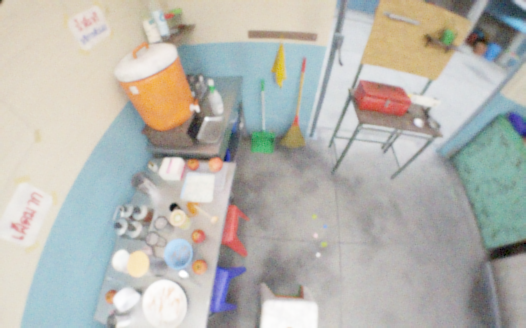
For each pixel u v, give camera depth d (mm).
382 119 1217
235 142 1751
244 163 1960
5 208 319
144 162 1080
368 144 2096
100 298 657
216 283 967
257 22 1091
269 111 1824
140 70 622
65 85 495
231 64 1401
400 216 1610
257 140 2124
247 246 1513
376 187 1787
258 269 1413
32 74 357
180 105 870
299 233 1565
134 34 784
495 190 1287
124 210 783
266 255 1472
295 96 1630
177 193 965
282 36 1152
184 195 949
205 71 1469
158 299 681
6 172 323
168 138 1003
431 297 1187
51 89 442
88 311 603
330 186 1803
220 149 1081
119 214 880
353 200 1717
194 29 1143
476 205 1519
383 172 1883
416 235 1498
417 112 1286
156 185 987
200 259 746
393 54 1089
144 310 635
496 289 1014
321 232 1564
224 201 940
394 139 1801
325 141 2116
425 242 1455
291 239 1539
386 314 1169
